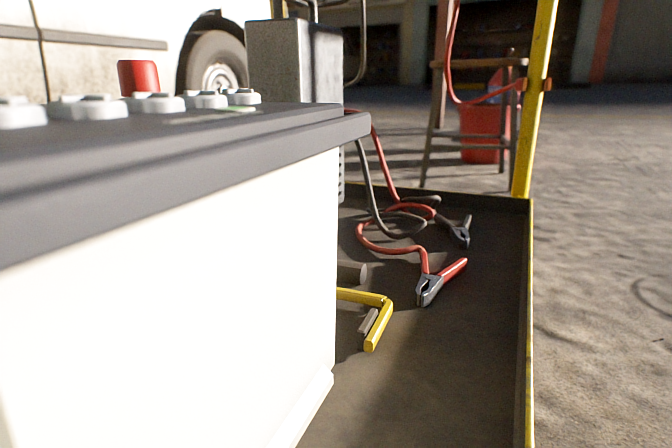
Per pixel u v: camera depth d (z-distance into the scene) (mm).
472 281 476
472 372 331
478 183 1581
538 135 2778
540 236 1060
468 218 635
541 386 554
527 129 661
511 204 697
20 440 113
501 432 277
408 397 306
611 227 1116
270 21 543
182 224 156
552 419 503
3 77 1359
